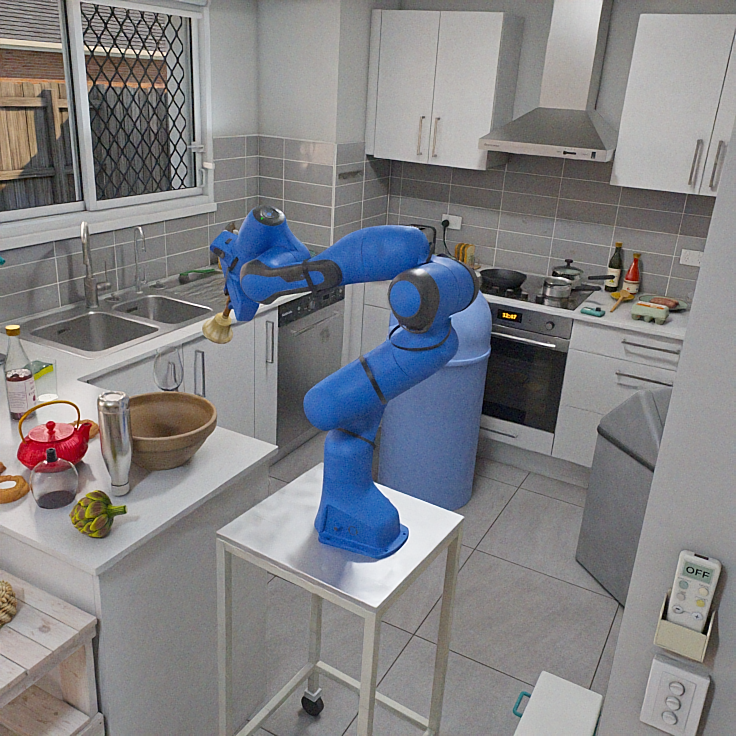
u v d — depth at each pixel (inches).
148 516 66.30
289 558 62.95
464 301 56.02
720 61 121.12
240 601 81.42
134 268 131.28
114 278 127.71
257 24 146.51
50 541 62.18
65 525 64.38
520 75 148.81
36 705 65.30
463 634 104.27
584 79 135.89
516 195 155.81
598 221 149.32
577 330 133.90
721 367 36.71
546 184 152.17
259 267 60.85
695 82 123.61
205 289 134.67
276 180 154.57
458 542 70.73
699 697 41.59
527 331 138.61
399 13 144.23
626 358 131.10
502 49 138.38
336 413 59.25
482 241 162.37
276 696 82.19
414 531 67.73
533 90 148.43
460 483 132.37
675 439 38.82
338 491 64.62
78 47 113.65
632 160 131.60
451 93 143.77
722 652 41.00
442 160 148.54
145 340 107.35
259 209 63.01
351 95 147.15
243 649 84.37
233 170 149.10
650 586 41.91
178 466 74.68
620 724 45.51
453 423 126.49
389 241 55.67
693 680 41.46
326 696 92.64
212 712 81.46
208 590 75.37
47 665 58.26
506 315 139.53
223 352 120.25
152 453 70.51
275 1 143.23
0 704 55.03
